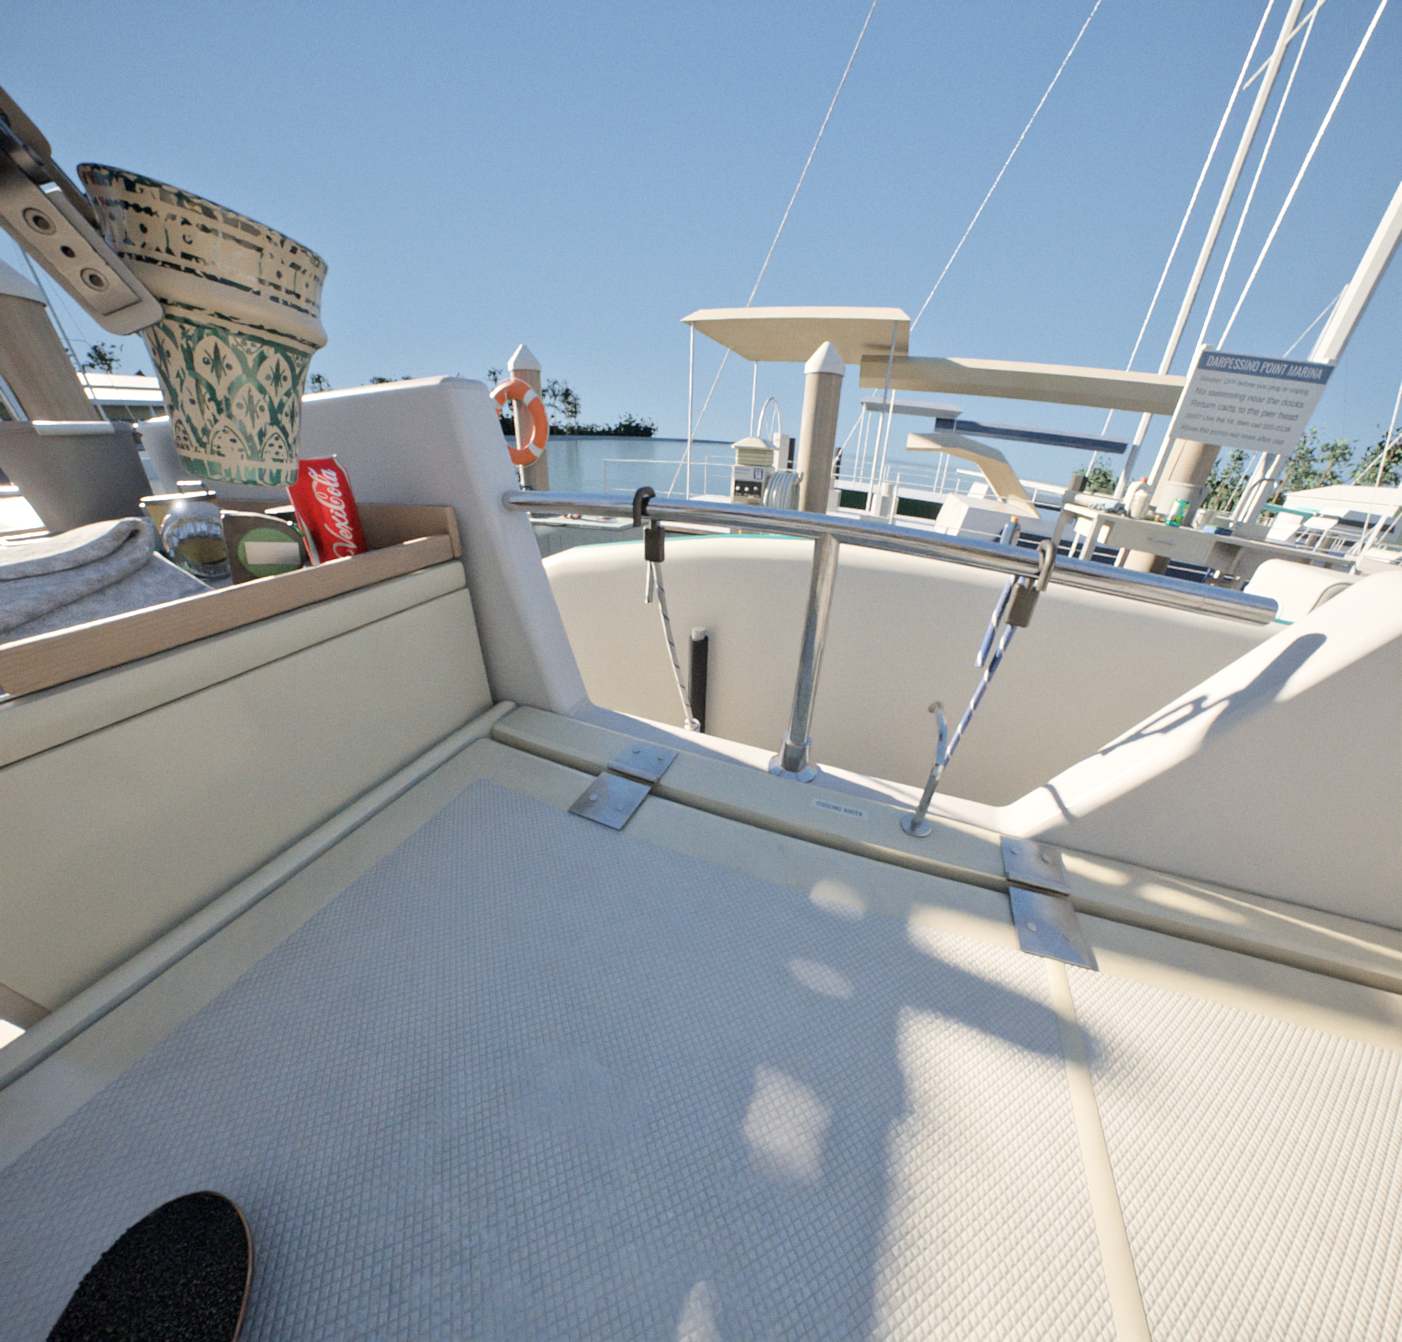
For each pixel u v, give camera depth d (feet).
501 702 1.991
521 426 10.459
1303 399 5.268
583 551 3.443
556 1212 0.615
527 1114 0.731
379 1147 0.658
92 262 0.374
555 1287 0.540
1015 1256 0.575
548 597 1.878
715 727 3.652
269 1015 0.811
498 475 1.611
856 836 1.420
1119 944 1.060
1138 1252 0.566
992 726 2.822
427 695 1.669
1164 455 6.302
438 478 1.594
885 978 1.001
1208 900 1.171
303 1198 0.586
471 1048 0.817
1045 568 1.088
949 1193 0.648
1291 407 5.365
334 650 1.283
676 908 1.158
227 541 1.178
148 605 1.045
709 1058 0.843
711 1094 0.785
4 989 0.733
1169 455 6.274
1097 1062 0.817
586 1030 0.874
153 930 0.941
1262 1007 0.893
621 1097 0.771
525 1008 0.900
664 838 1.374
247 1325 0.467
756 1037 0.883
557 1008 0.908
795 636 3.047
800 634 3.027
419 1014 0.860
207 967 0.876
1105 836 1.319
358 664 1.370
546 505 1.574
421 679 1.627
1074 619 2.364
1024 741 2.783
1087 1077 0.793
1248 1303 0.506
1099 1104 0.750
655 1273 0.562
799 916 1.151
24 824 0.717
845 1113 0.759
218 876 1.069
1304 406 5.297
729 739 3.659
